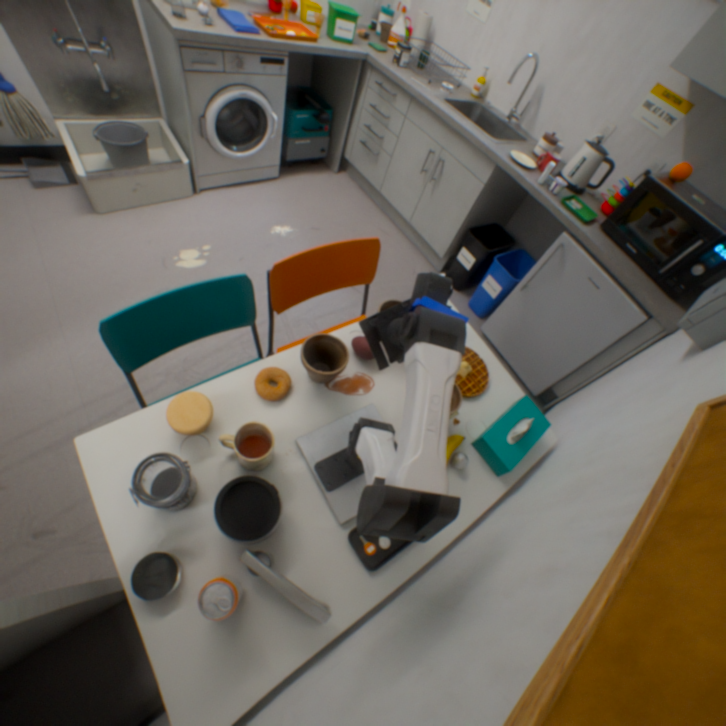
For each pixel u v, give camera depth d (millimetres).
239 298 942
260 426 688
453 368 428
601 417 939
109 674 952
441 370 423
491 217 2104
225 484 616
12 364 1306
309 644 579
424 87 1819
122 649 986
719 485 312
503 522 710
